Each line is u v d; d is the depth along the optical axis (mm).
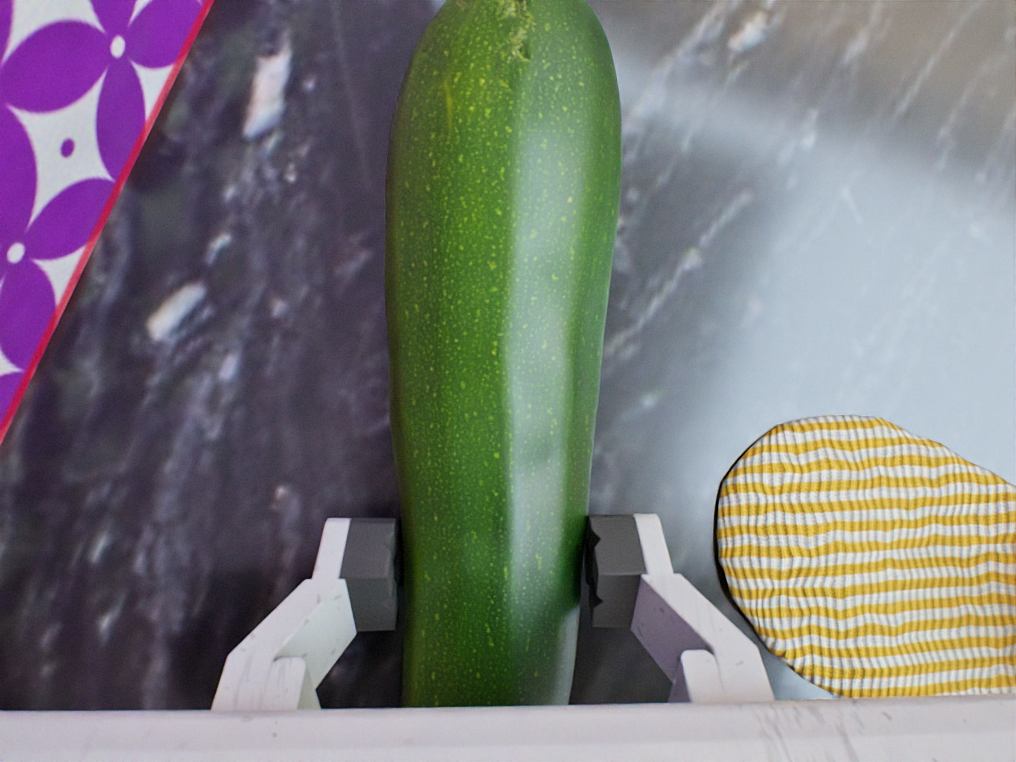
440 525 138
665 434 178
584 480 147
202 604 171
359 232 181
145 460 174
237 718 104
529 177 130
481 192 130
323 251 180
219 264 179
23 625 169
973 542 175
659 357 180
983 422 181
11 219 148
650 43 189
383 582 136
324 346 178
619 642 173
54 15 138
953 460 177
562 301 136
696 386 180
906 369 182
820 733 102
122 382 175
